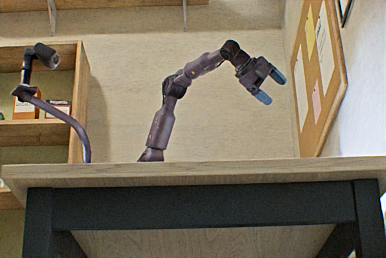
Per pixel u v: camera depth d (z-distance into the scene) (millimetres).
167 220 1151
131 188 1181
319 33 2058
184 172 1143
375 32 1459
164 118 2043
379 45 1430
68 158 2766
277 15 3120
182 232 1461
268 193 1170
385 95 1397
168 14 3136
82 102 2761
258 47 3037
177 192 1175
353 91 1692
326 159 1148
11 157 2774
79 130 1973
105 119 2880
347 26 1733
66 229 1158
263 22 3102
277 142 2809
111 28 3106
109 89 2950
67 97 2904
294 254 1671
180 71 2031
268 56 3012
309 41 2247
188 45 3050
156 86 2952
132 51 3042
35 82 2945
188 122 2864
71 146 2541
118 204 1167
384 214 1422
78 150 2637
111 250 1597
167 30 3093
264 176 1151
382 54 1409
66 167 1153
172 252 1622
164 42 3061
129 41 3069
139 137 2836
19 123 2593
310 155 2297
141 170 1147
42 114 2868
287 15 2866
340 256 1389
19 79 2955
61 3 3112
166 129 2048
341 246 1377
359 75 1622
